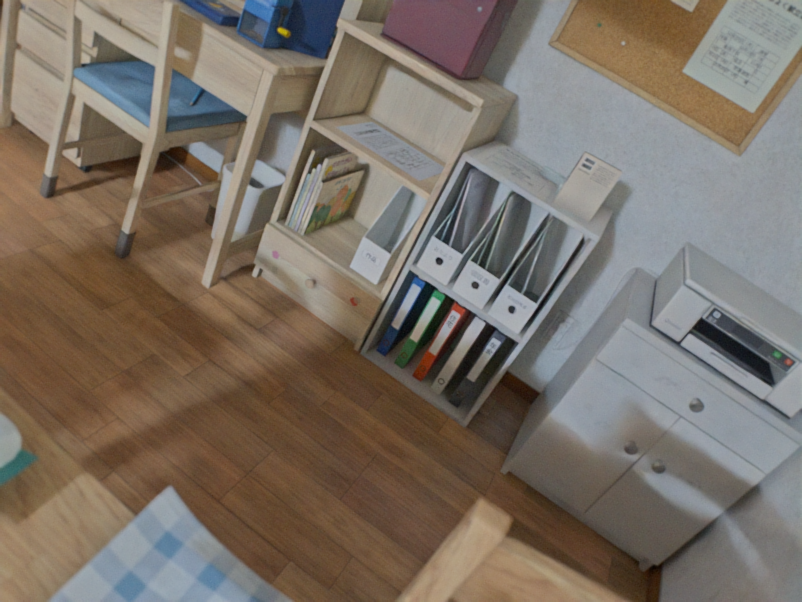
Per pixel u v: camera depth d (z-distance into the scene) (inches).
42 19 68.49
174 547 16.28
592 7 59.45
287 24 59.51
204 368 60.19
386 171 62.61
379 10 65.76
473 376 69.21
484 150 62.22
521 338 62.98
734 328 50.28
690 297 51.06
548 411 62.10
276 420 58.92
